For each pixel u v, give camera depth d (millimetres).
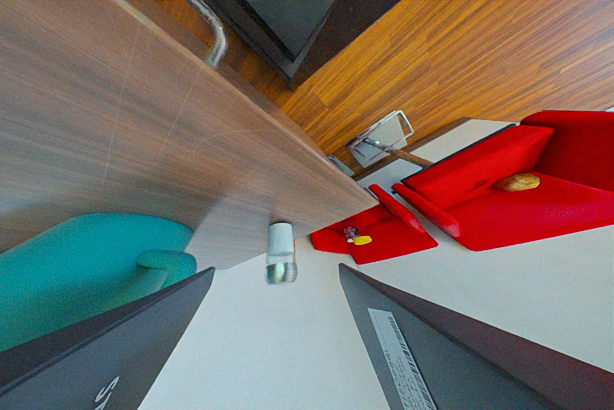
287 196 133
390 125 905
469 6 545
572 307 393
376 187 585
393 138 992
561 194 460
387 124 896
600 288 384
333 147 996
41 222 115
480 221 557
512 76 775
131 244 106
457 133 905
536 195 492
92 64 51
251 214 151
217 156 88
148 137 73
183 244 144
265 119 74
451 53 656
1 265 75
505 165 414
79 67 51
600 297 378
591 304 380
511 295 464
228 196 121
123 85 56
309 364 331
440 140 956
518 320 432
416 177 498
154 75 55
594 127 293
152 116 66
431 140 993
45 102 57
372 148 1039
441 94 801
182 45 51
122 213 119
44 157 74
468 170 413
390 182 1027
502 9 564
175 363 219
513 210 512
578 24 634
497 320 455
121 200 107
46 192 92
